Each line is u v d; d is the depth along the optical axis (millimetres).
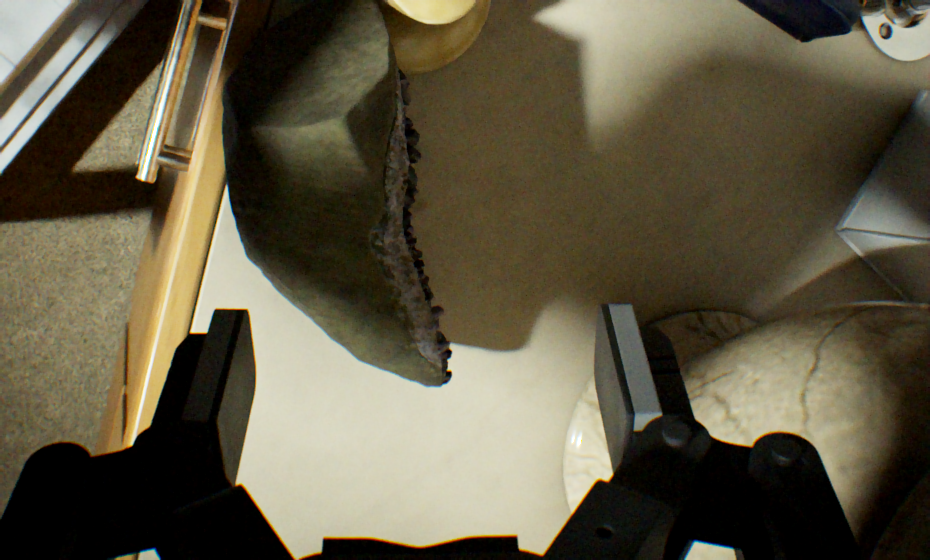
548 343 491
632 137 515
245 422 207
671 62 526
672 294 513
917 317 354
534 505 480
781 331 381
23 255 1236
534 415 485
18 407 1212
